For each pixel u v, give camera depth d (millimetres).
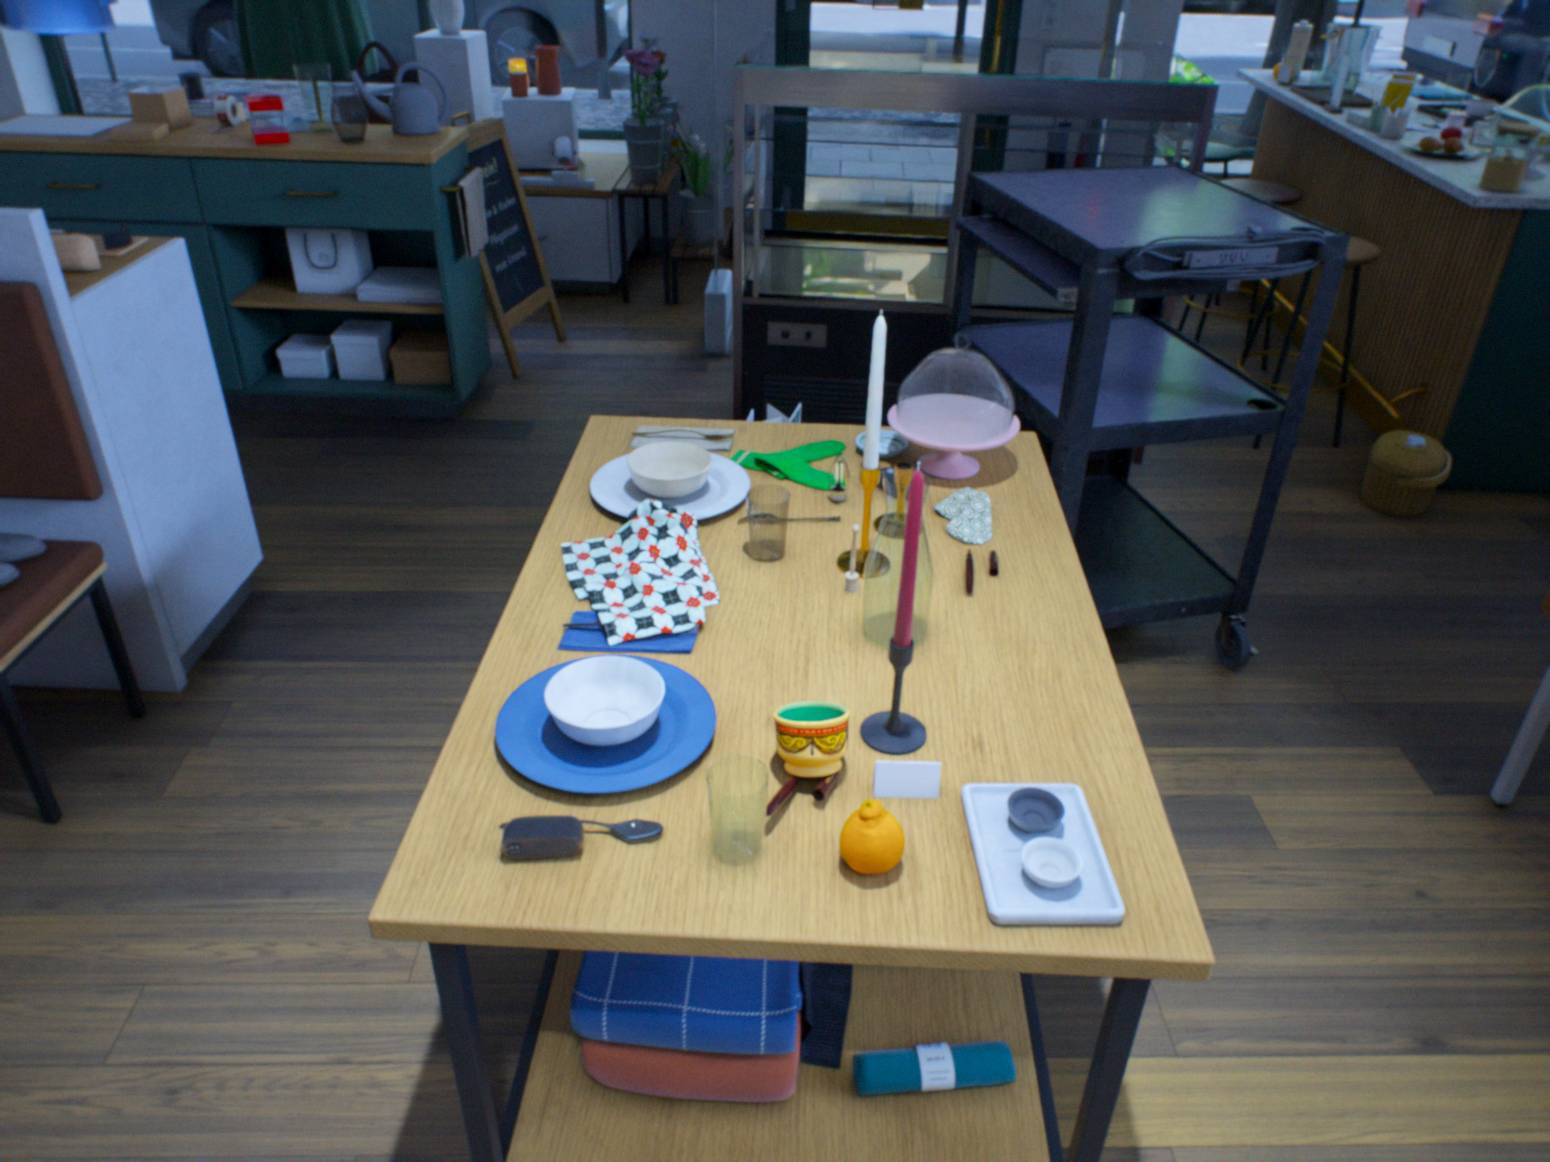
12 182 3646
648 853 1275
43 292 2221
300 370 4082
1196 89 3108
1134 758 1427
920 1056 1625
